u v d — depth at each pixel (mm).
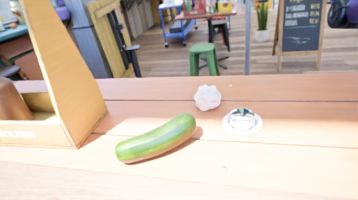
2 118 455
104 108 494
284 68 2623
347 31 3415
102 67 1987
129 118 477
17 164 325
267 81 533
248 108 448
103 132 447
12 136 427
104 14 1574
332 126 370
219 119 430
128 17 4599
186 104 494
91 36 1838
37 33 329
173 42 4232
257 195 229
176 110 478
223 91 521
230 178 309
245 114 395
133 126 450
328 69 2451
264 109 437
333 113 398
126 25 4521
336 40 3157
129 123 461
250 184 297
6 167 322
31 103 536
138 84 621
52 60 355
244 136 379
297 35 2423
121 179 273
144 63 3450
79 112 415
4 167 323
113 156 381
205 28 4826
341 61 2573
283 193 227
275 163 321
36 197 267
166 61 3389
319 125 376
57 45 366
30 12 318
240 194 233
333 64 2536
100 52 1924
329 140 344
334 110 405
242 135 381
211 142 377
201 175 321
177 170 335
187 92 541
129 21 4640
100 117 479
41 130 398
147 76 2990
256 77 558
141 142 344
